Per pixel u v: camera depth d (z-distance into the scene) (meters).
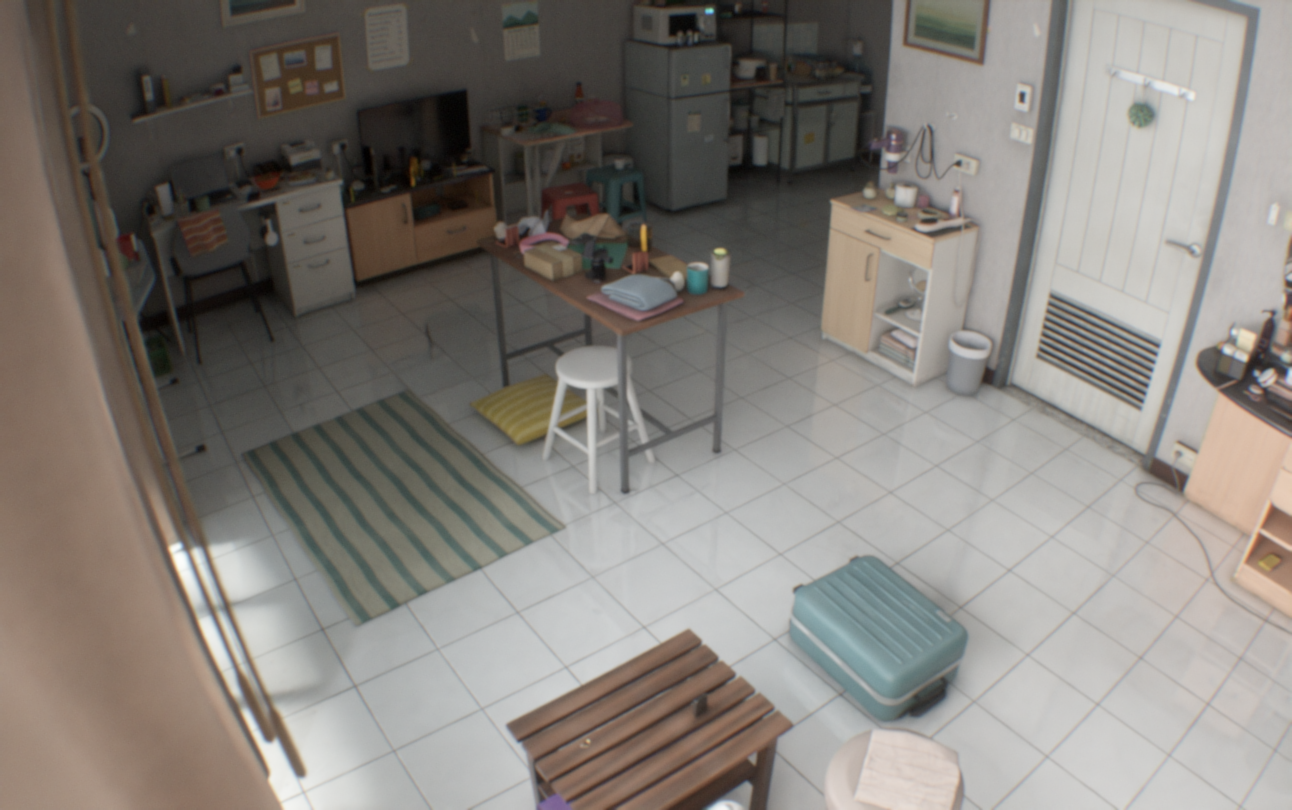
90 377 0.792
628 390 3.455
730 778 2.193
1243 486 3.133
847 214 4.098
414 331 4.648
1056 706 2.521
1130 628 2.783
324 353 4.455
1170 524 3.253
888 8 6.647
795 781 2.347
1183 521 3.266
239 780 0.615
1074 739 2.406
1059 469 3.589
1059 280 3.758
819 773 2.367
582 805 1.870
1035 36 3.302
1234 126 2.725
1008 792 2.267
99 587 0.468
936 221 3.794
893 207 3.989
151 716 0.519
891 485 3.508
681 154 5.913
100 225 3.637
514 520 3.317
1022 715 2.502
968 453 3.694
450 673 2.680
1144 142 3.165
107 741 0.487
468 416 3.937
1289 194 2.636
